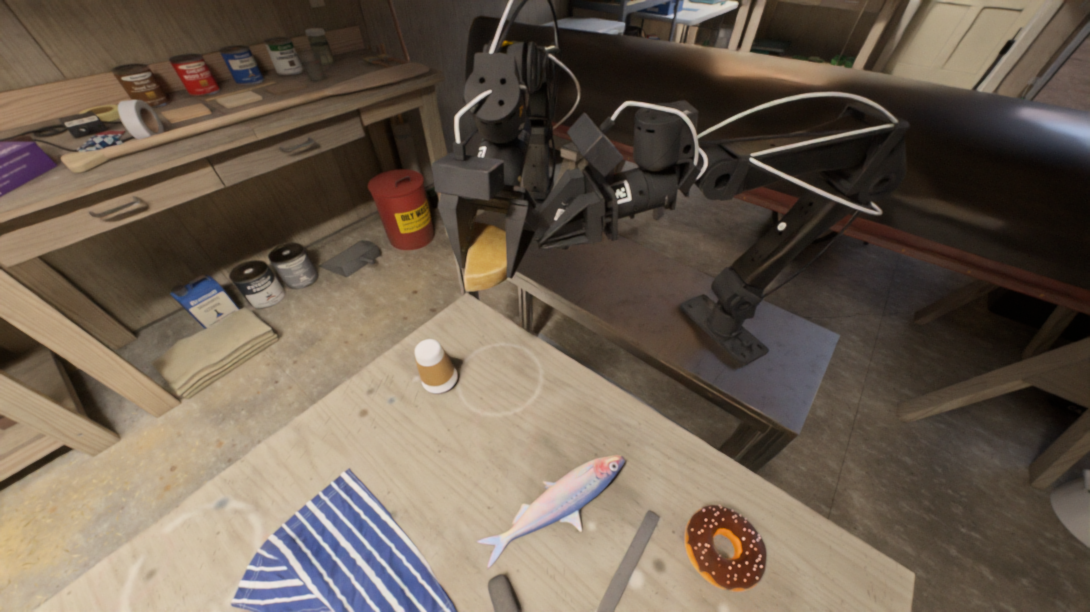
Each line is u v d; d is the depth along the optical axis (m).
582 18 2.904
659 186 0.518
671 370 0.795
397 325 1.909
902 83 1.331
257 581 0.508
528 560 0.529
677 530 0.555
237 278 1.866
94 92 1.410
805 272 2.203
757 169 0.520
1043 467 1.361
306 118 1.432
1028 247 1.052
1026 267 1.077
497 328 0.816
